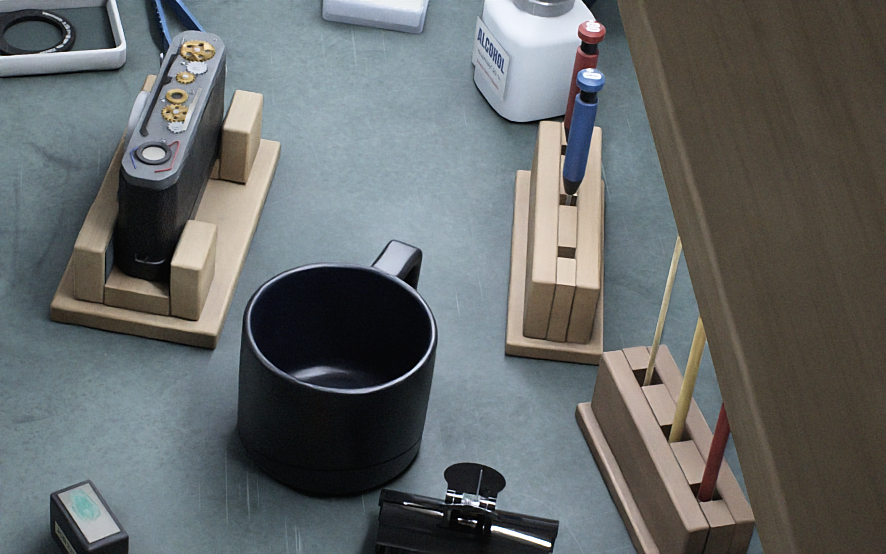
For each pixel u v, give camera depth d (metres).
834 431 0.551
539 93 1.342
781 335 0.575
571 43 1.325
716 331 0.589
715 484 1.066
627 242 1.282
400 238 1.264
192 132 1.168
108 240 1.164
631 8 0.694
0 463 1.105
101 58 1.344
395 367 1.151
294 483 1.104
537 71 1.329
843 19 0.688
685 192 0.624
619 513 1.123
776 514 0.532
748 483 0.557
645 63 0.674
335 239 1.258
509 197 1.302
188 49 1.219
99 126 1.312
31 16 1.372
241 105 1.260
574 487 1.133
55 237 1.235
